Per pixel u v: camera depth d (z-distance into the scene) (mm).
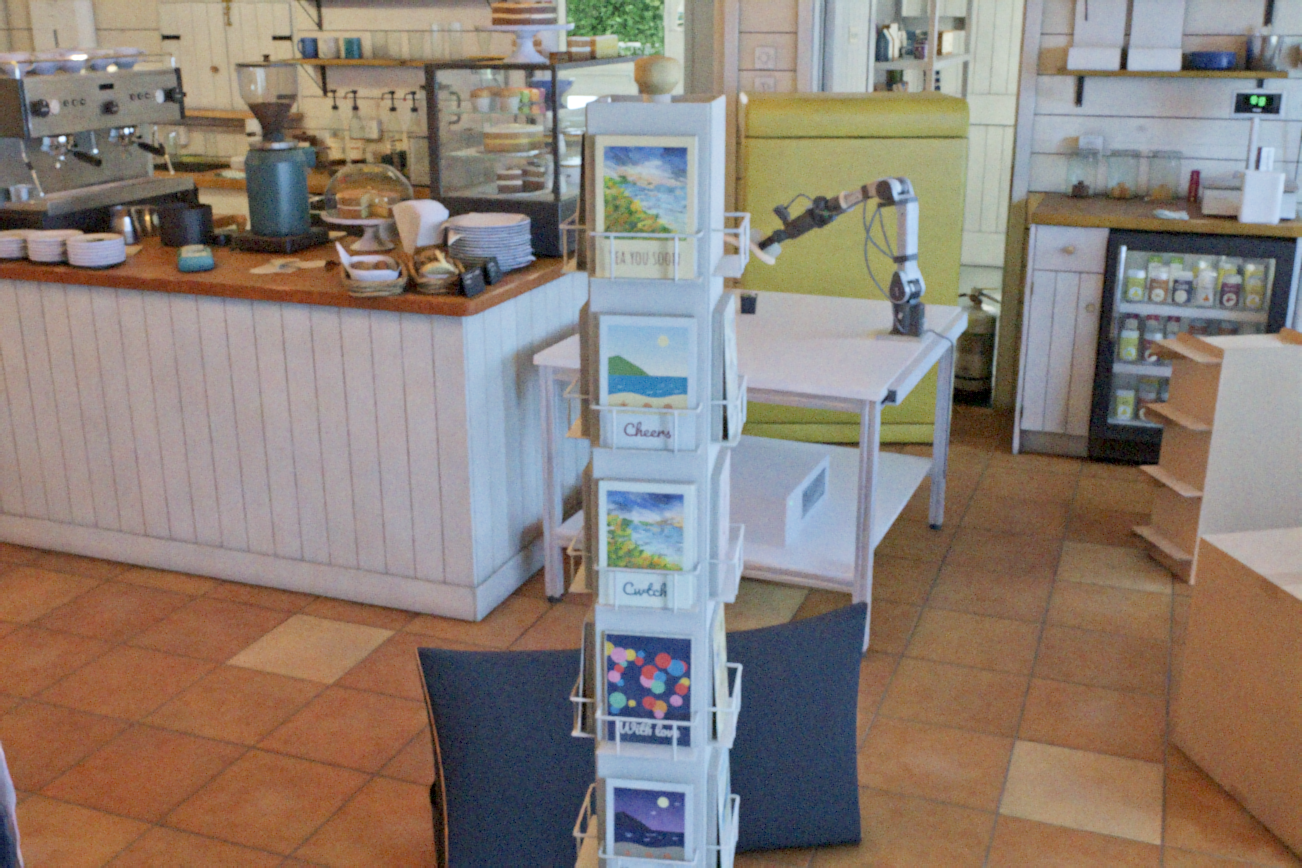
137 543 4211
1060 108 5378
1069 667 3572
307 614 3899
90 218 4384
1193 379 4011
